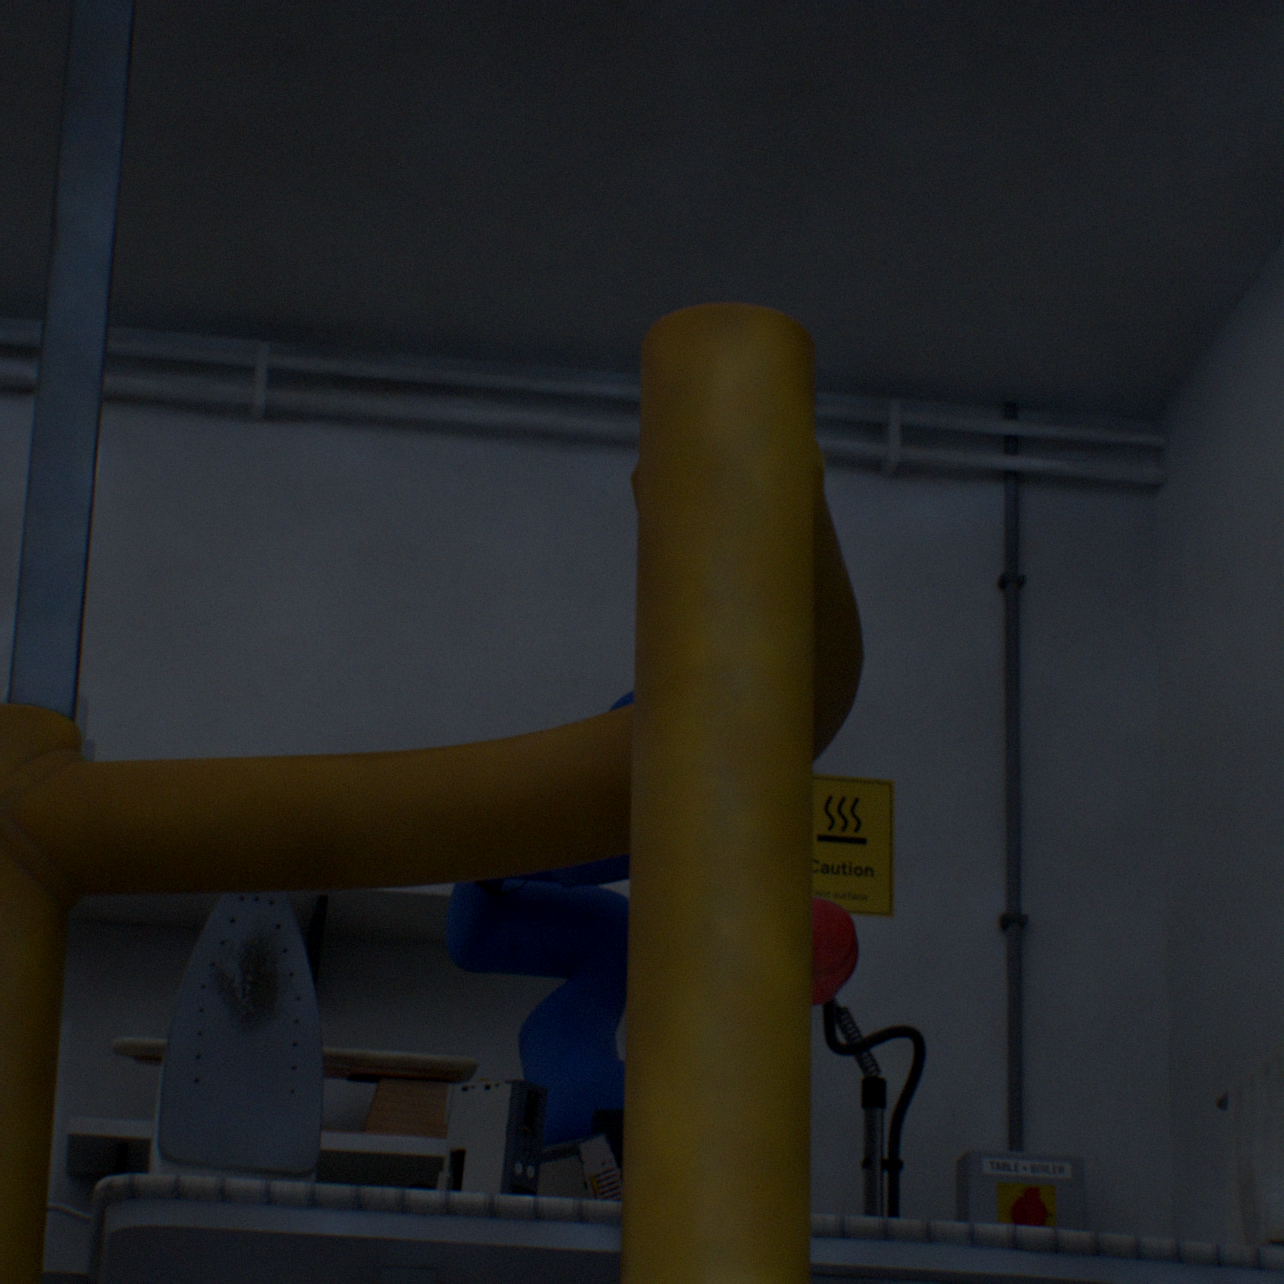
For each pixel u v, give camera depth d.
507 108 4.650
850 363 5.325
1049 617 5.354
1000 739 5.279
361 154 4.774
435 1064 4.819
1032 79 4.546
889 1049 5.099
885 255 5.002
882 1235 2.560
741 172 4.792
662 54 4.514
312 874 2.179
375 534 5.235
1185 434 5.320
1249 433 5.013
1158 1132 5.120
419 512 5.256
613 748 2.069
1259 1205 4.401
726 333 1.674
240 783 2.182
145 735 5.083
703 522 1.644
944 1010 5.130
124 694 5.098
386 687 5.161
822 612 1.787
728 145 4.725
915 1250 2.566
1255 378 5.006
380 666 5.170
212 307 5.209
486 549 5.253
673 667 1.628
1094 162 4.741
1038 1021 5.146
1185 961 5.113
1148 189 4.806
